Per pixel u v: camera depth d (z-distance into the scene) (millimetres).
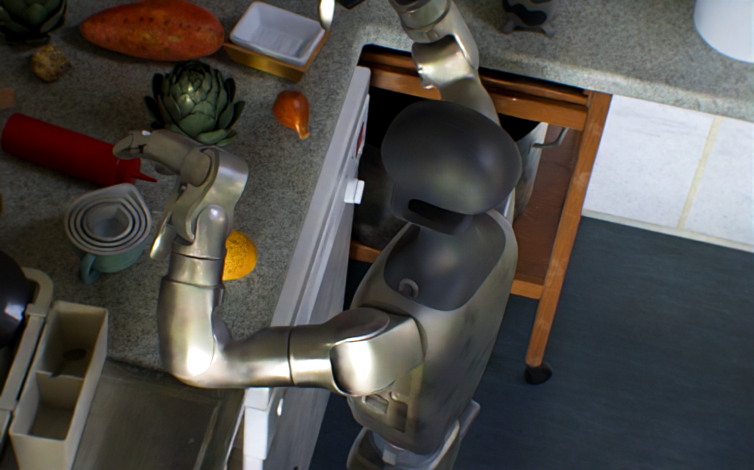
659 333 3146
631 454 2954
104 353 1878
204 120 2059
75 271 1979
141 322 1936
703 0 2323
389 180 2692
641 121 3122
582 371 3070
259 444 2049
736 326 3174
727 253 3298
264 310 1965
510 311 3151
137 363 1901
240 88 2212
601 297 3194
